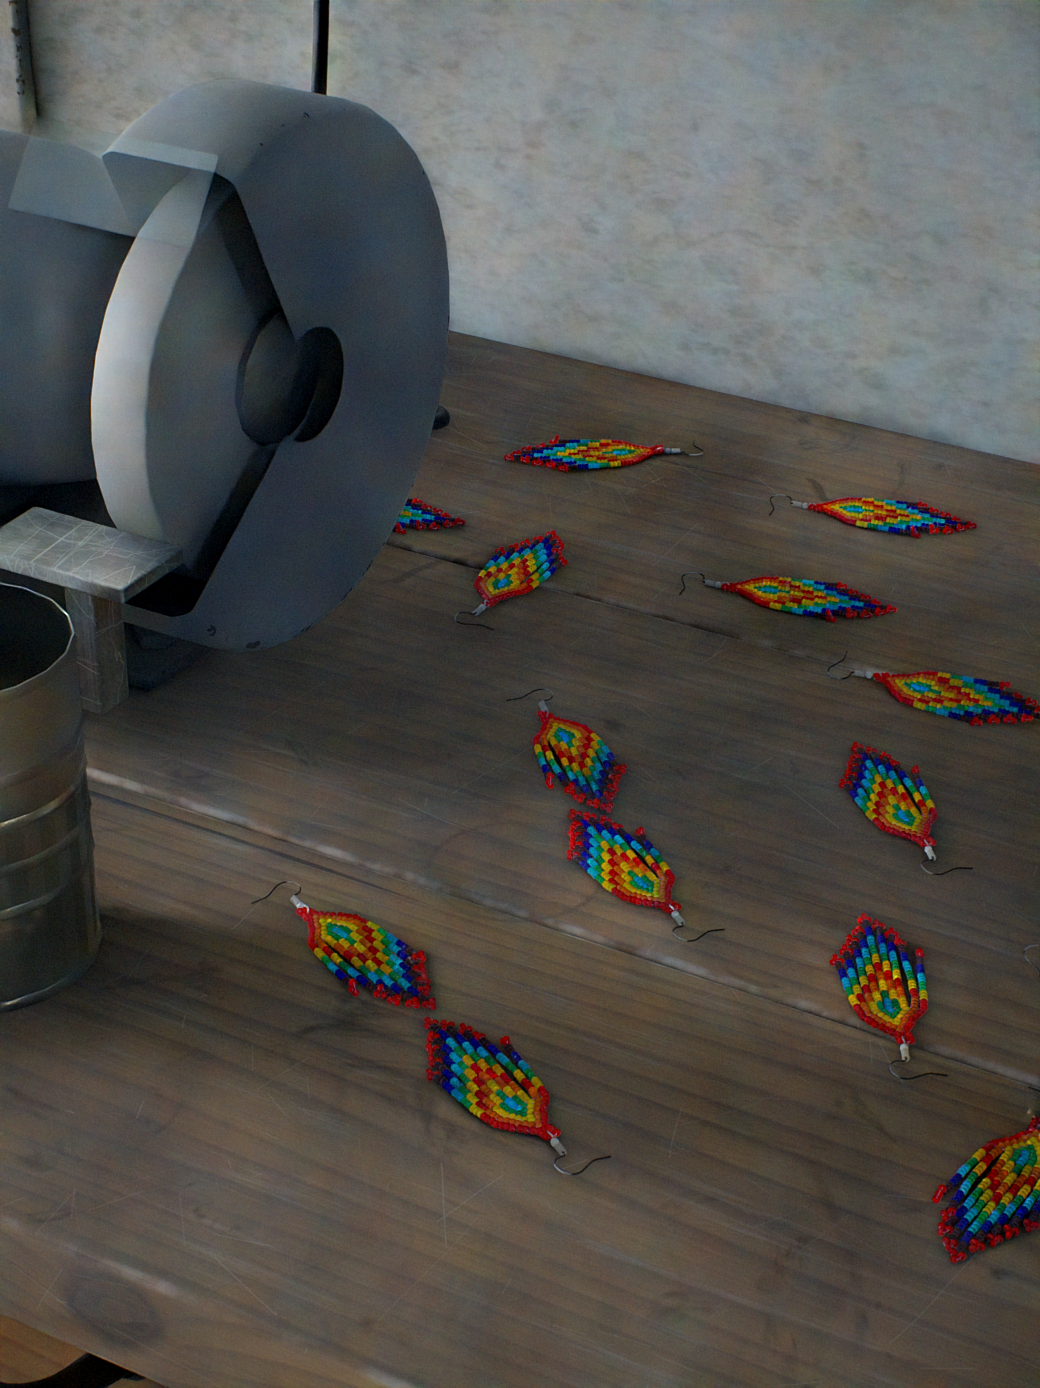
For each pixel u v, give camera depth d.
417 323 1.013
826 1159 0.803
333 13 1.302
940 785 0.975
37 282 0.951
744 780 0.978
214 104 0.921
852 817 0.958
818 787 0.974
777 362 1.265
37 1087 0.831
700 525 1.146
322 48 1.126
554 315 1.314
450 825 0.953
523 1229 0.777
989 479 1.183
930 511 1.153
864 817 0.958
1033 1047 0.848
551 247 1.299
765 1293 0.755
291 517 0.970
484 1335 0.741
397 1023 0.858
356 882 0.924
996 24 1.144
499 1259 0.766
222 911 0.909
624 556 1.123
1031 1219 0.777
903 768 0.985
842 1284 0.758
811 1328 0.743
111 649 0.931
